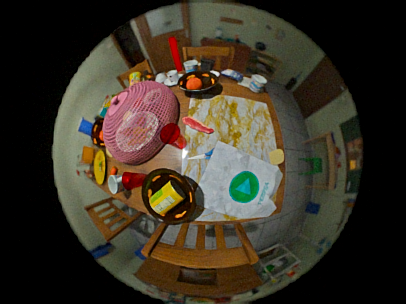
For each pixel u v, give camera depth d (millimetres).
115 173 295
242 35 502
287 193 985
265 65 1118
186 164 320
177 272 346
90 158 282
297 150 1119
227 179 303
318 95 556
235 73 368
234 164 310
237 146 334
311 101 845
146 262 338
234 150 324
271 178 284
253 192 296
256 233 873
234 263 128
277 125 359
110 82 389
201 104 368
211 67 355
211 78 353
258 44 550
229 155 320
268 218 919
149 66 375
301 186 994
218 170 312
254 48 713
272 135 346
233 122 353
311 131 1083
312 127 1032
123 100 184
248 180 308
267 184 281
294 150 1116
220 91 388
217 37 620
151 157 321
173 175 259
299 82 960
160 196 222
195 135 340
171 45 411
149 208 229
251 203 280
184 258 153
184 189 287
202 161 323
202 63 325
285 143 1135
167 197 221
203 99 374
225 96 380
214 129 346
